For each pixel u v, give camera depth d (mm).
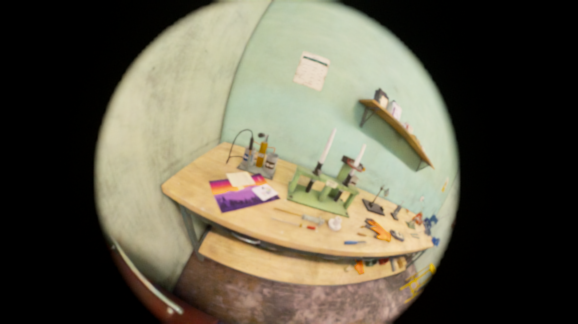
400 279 904
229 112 930
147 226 379
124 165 214
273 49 647
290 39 581
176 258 662
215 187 570
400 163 881
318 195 751
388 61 451
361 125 825
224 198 533
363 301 756
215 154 825
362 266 988
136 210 303
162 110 341
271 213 550
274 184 738
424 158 664
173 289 523
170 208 594
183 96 429
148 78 172
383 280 987
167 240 564
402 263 903
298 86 784
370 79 624
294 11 381
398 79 510
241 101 881
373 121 790
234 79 795
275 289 913
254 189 647
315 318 648
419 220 871
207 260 954
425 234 696
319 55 627
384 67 508
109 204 134
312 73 716
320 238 497
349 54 559
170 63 226
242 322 532
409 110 615
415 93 488
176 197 447
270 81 788
